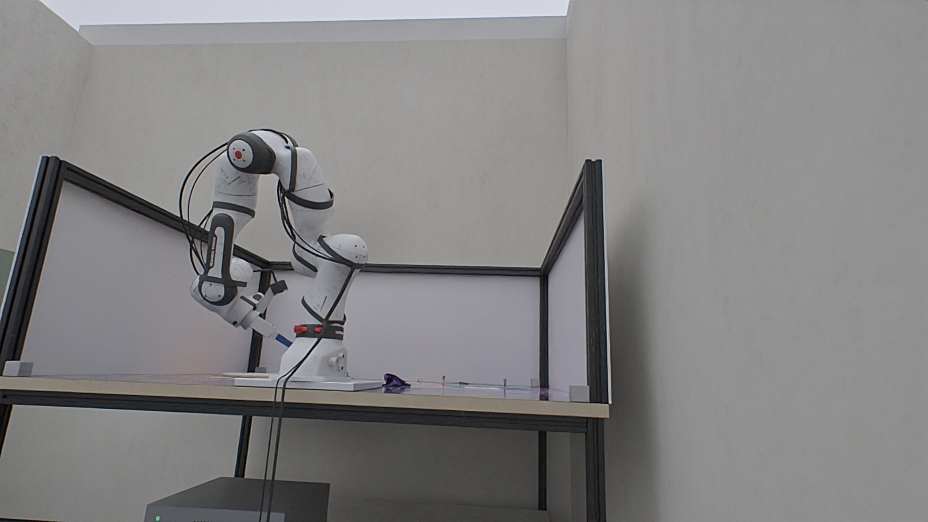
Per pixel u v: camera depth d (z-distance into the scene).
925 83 0.416
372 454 2.410
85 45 3.064
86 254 1.462
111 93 3.021
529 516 2.059
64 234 1.388
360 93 2.880
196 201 2.805
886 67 0.458
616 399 1.456
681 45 0.987
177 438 2.506
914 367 0.420
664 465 1.031
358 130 2.825
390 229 2.671
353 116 2.848
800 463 0.573
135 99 2.997
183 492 1.553
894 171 0.446
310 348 1.191
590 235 1.147
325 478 2.402
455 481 2.350
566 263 1.771
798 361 0.580
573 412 1.061
